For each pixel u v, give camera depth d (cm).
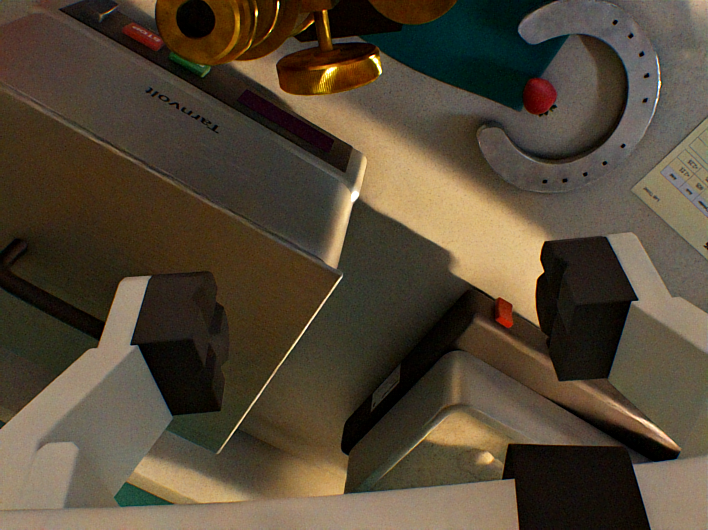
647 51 40.2
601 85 42.7
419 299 53.8
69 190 31.4
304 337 57.3
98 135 30.1
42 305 31.4
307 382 60.2
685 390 8.5
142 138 31.9
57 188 31.4
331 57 22.1
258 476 61.6
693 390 8.4
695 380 8.3
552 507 5.6
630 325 9.0
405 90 44.4
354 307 55.0
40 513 6.2
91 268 33.9
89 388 8.3
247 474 61.1
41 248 33.5
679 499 5.7
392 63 43.5
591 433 51.4
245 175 34.6
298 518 5.9
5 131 29.9
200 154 33.7
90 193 31.3
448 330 50.1
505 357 50.0
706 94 42.2
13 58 30.9
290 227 33.2
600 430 52.9
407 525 5.8
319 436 64.1
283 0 19.8
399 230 50.5
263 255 32.3
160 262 33.2
